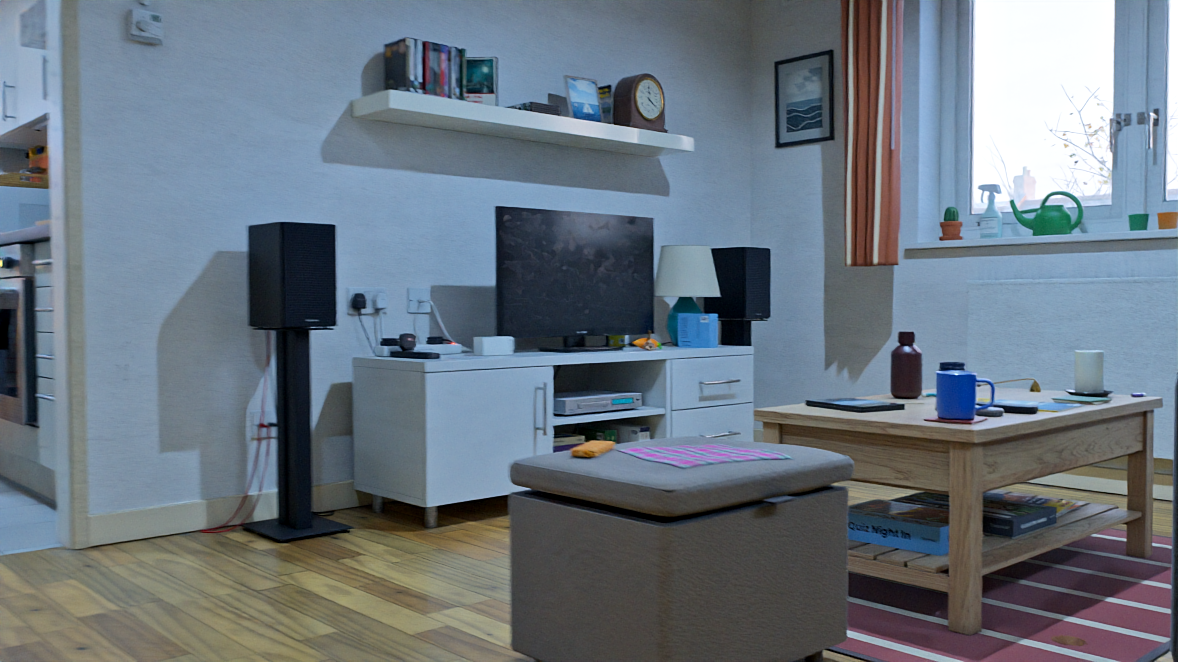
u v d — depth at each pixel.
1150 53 3.652
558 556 1.763
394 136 3.475
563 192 3.985
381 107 3.224
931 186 4.189
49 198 4.486
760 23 4.685
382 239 3.453
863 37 3.941
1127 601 2.288
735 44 4.650
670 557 1.586
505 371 3.186
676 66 4.394
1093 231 3.786
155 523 2.958
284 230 2.883
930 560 2.177
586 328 3.667
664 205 4.365
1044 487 3.727
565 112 3.982
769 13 4.646
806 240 4.530
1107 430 2.513
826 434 2.302
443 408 3.034
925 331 4.119
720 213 4.609
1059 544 2.343
